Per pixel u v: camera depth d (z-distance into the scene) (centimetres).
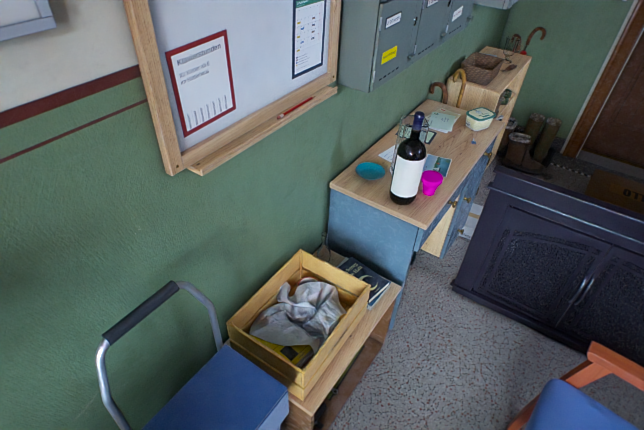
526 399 180.9
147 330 109.0
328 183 164.7
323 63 125.5
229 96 97.8
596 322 188.0
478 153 182.8
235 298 140.4
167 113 83.4
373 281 161.5
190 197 102.2
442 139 190.6
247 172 117.4
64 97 67.8
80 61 67.9
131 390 113.7
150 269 100.7
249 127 106.6
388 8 119.5
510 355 196.6
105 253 87.6
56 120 68.3
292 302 145.9
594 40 283.4
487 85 232.9
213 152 99.3
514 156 308.5
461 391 182.5
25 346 80.6
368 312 156.1
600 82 292.0
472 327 207.5
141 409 121.2
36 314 79.8
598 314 185.2
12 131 63.6
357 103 157.4
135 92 78.2
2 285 72.0
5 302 73.7
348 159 171.3
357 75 132.3
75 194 76.4
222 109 97.6
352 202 162.8
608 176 310.8
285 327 139.6
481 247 198.6
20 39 59.8
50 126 67.9
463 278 215.4
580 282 180.3
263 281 152.4
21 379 82.9
